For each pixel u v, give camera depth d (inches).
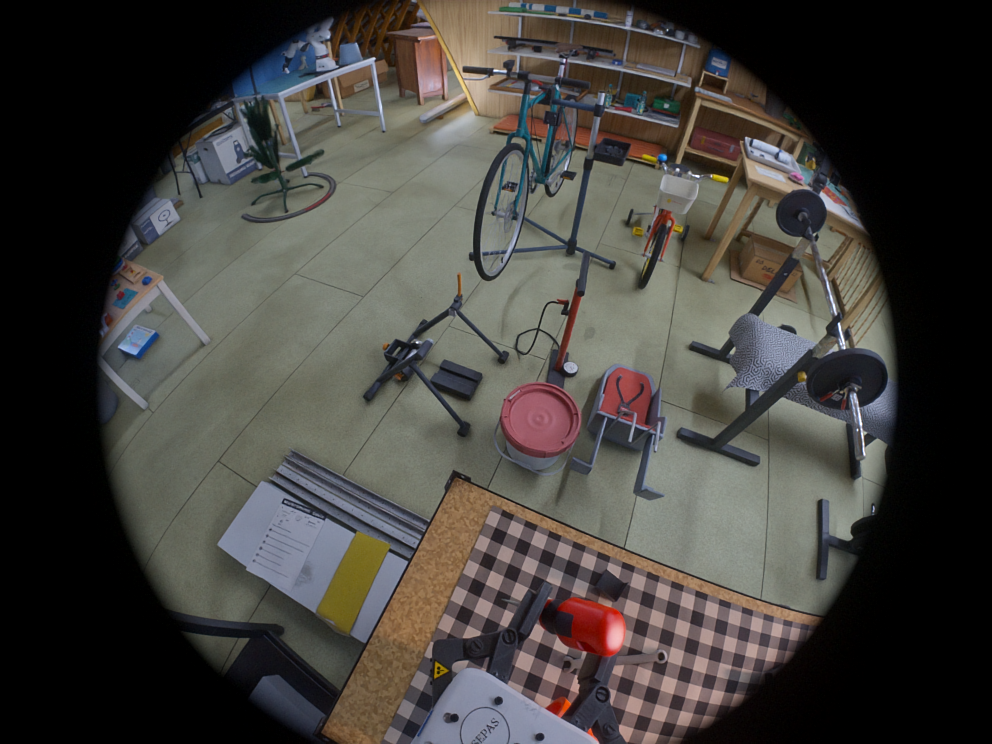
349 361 72.42
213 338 75.73
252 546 47.91
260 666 37.14
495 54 136.16
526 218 100.67
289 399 66.81
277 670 37.17
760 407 49.64
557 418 54.96
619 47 116.89
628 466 60.44
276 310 80.94
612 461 60.93
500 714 6.63
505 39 118.53
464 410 66.24
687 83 105.49
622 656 18.30
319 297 83.55
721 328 80.35
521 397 56.92
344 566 47.08
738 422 54.36
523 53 118.44
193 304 82.45
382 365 71.98
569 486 58.27
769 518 54.92
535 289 86.32
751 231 98.71
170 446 59.98
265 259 92.69
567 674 17.96
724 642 18.57
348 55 114.74
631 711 16.72
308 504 55.41
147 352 73.21
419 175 121.12
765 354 52.69
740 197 121.48
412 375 70.67
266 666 37.26
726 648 18.36
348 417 64.88
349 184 117.63
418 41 143.15
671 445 62.83
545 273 89.96
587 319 80.73
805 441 63.34
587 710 7.11
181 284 87.27
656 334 78.54
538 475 59.26
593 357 74.27
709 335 78.89
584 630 7.89
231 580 47.87
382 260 92.00
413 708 16.80
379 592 45.51
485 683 7.12
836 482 58.20
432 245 96.10
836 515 54.52
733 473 59.70
